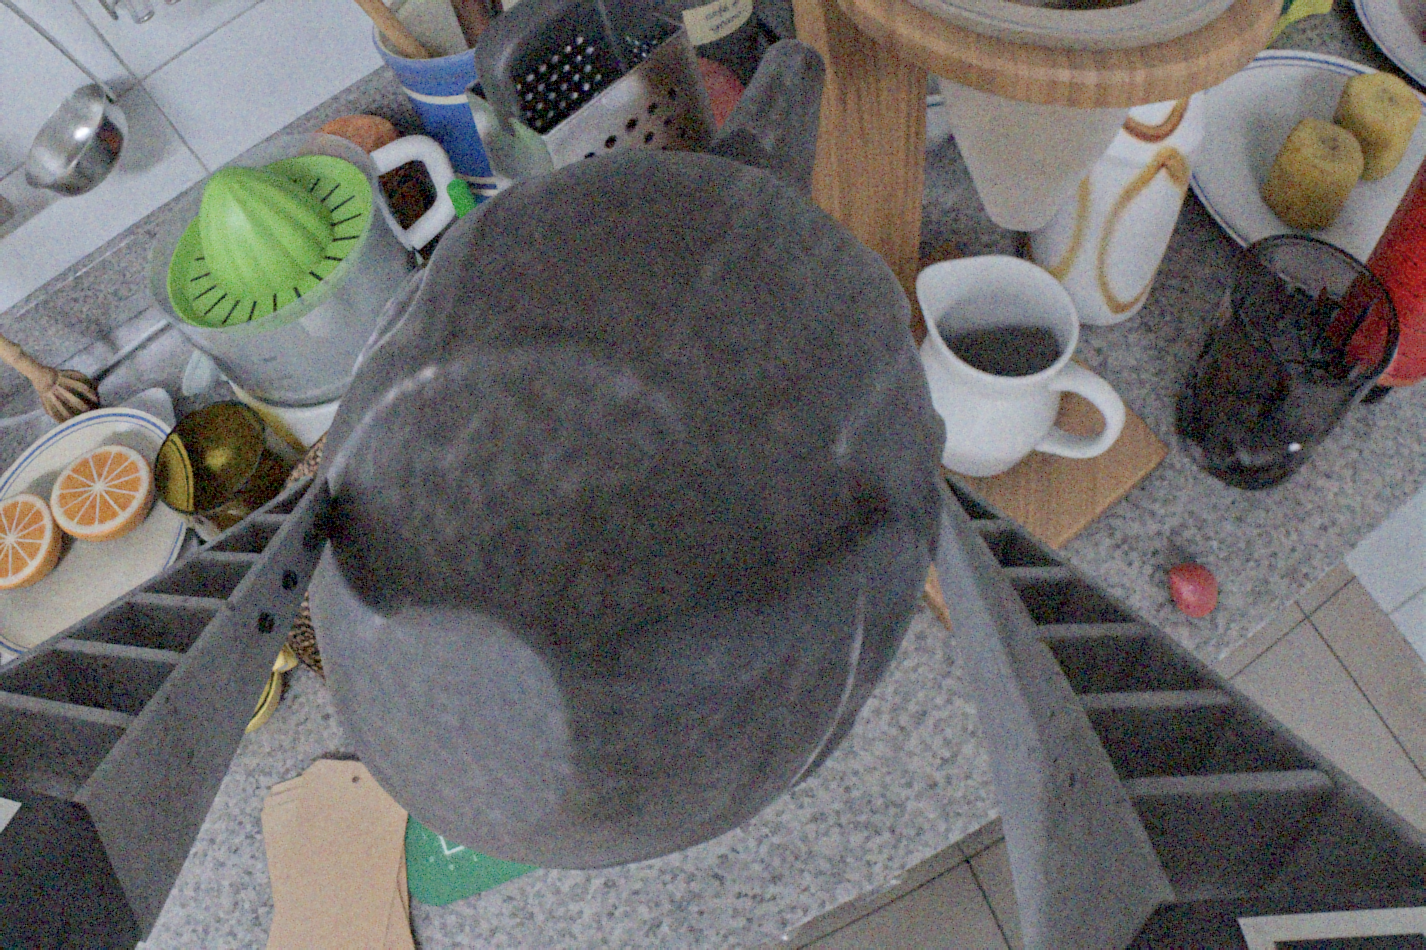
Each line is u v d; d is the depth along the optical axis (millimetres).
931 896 790
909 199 328
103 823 85
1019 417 278
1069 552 292
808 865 307
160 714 96
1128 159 246
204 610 115
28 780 108
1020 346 310
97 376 762
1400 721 463
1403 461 186
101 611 118
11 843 80
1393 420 194
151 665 106
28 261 747
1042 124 179
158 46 627
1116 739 55
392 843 421
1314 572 205
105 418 677
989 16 156
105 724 95
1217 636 229
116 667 109
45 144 657
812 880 303
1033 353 303
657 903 338
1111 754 55
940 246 384
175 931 465
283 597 128
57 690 114
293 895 436
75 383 709
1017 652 68
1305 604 601
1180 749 51
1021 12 152
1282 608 211
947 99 211
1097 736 52
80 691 114
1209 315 278
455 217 629
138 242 727
